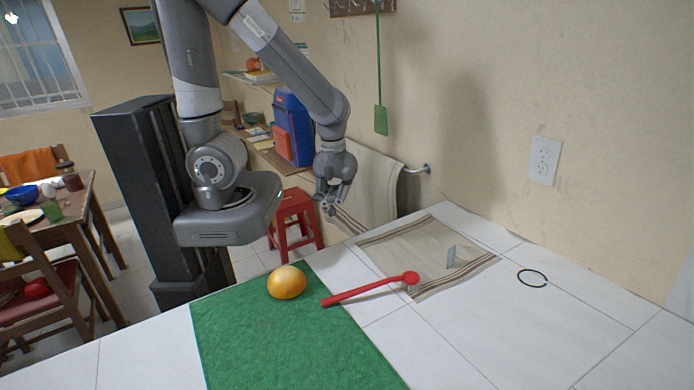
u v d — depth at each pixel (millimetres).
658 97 621
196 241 822
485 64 908
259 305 810
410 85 1186
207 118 754
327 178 824
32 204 1868
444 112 1084
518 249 917
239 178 999
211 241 818
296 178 2575
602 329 677
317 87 743
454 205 1148
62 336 2006
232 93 3622
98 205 2304
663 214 665
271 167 3112
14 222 1354
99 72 3027
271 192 918
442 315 742
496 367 626
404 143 1309
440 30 1005
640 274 731
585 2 676
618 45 650
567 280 802
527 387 589
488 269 858
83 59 2943
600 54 679
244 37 700
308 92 745
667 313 697
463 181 1099
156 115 782
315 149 1934
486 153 989
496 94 906
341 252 972
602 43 671
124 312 2138
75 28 2848
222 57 3462
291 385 625
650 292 724
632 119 664
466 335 692
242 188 933
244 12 671
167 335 759
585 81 716
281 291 798
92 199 2273
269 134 2557
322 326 739
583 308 727
